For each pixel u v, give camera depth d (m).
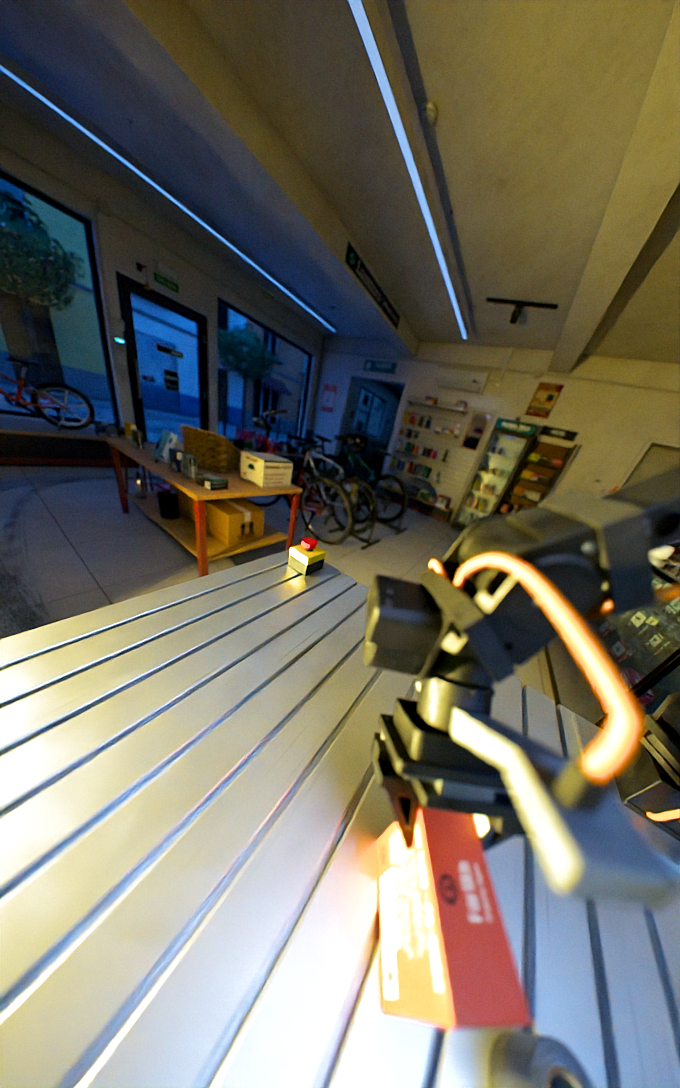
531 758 0.097
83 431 2.773
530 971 0.179
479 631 0.138
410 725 0.175
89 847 0.180
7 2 1.182
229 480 1.596
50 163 2.075
